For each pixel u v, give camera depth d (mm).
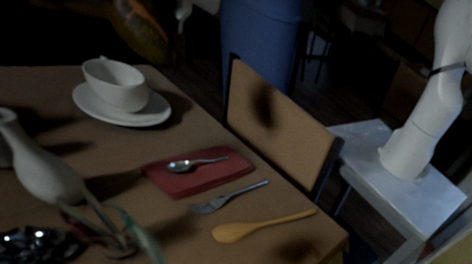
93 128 434
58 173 308
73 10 1086
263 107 613
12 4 988
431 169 835
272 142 654
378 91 3466
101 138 430
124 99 436
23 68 445
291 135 614
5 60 1306
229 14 1234
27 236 291
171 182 424
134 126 454
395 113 1481
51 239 301
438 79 530
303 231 497
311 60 3108
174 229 391
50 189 310
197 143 514
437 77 531
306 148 612
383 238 1741
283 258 443
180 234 391
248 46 1313
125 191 394
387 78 3265
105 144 426
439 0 2858
